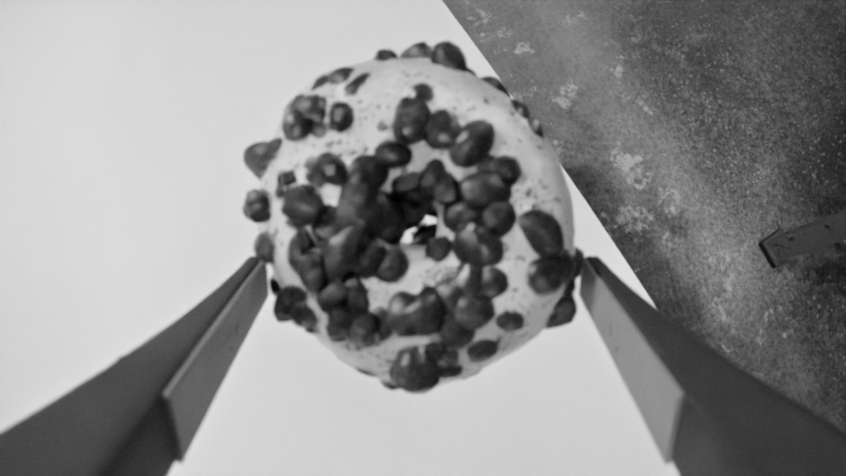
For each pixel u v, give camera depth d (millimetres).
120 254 377
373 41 404
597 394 364
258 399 362
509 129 143
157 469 92
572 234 151
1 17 409
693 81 1187
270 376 365
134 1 410
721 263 1120
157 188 385
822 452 77
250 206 145
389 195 149
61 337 367
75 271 375
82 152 389
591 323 372
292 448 357
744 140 1165
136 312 371
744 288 1111
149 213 382
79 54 403
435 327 138
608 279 145
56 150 390
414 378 138
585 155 1155
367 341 141
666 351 109
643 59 1194
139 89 398
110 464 79
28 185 385
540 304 143
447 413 362
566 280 145
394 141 142
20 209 382
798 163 1158
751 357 1088
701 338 1095
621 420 361
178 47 403
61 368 364
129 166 388
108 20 407
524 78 1182
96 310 371
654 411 106
